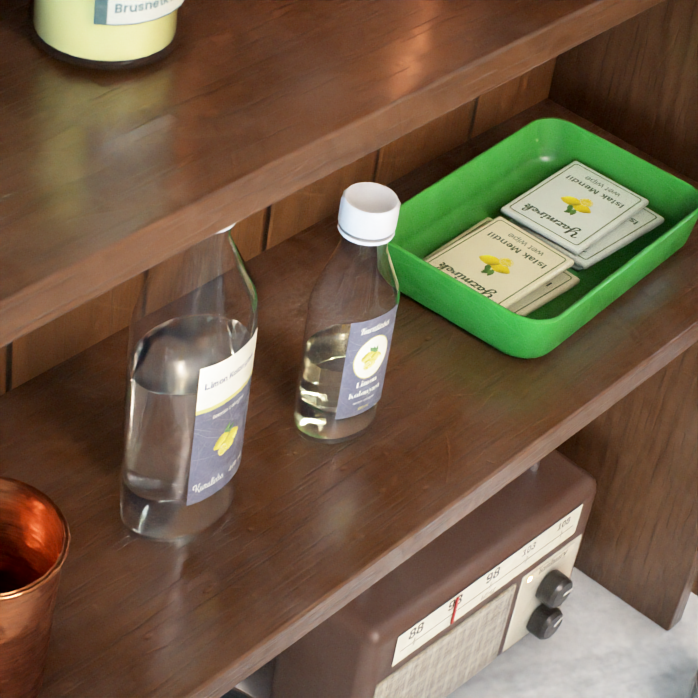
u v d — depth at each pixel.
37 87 0.707
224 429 0.901
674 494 1.387
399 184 1.205
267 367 1.049
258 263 1.122
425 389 1.051
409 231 1.143
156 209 0.655
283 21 0.768
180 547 0.933
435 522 0.976
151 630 0.888
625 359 1.095
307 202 1.141
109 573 0.913
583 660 1.420
